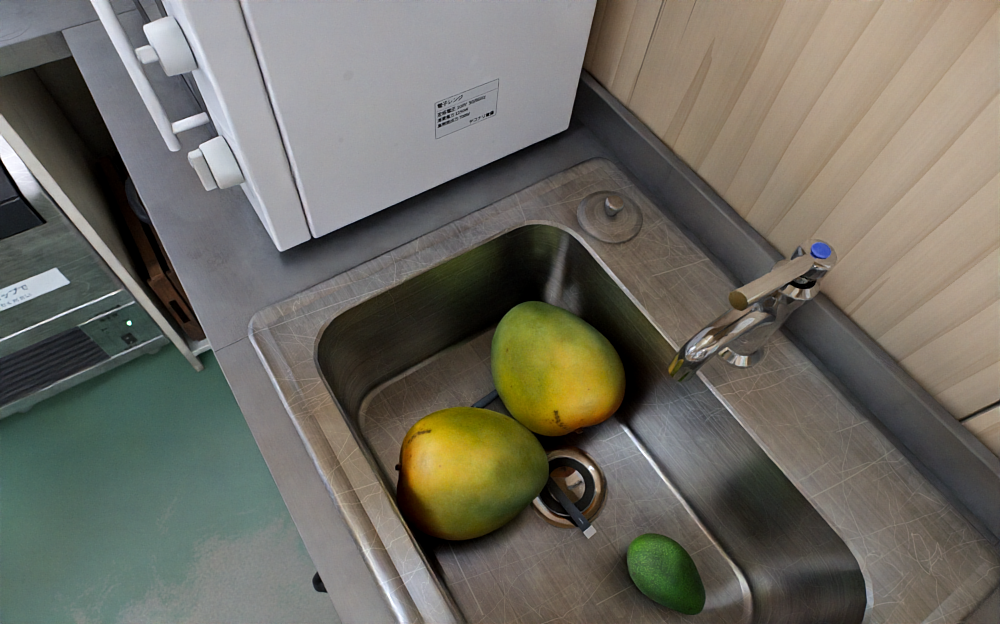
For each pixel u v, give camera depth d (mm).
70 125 1401
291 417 501
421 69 491
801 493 492
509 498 538
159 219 599
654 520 631
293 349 531
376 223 610
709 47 526
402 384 696
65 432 1395
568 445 667
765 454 509
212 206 611
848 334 513
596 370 581
